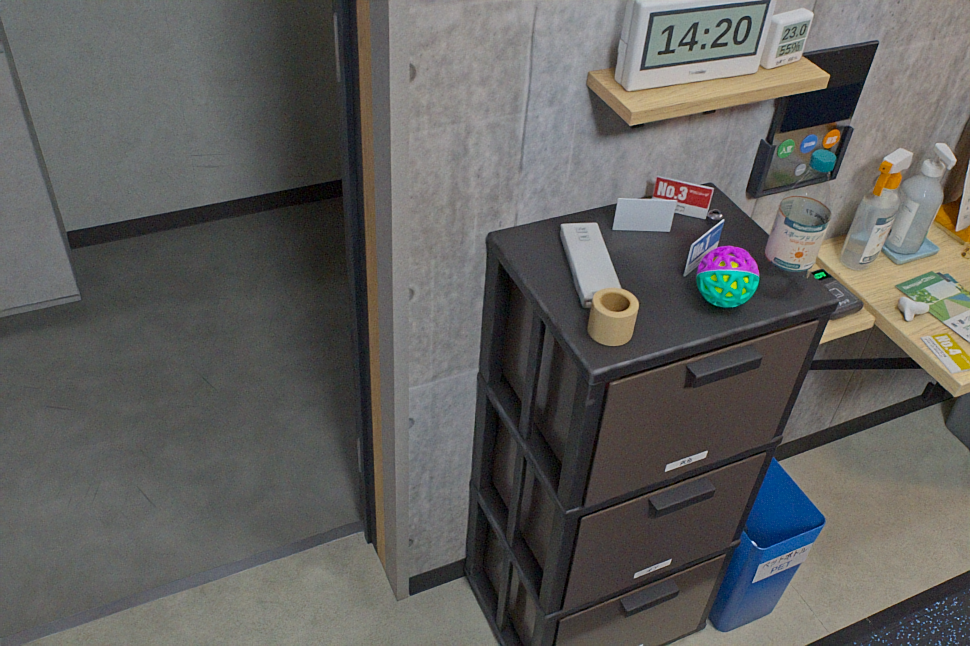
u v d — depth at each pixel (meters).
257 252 2.748
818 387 2.136
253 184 2.828
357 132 1.329
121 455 2.160
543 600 1.551
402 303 1.387
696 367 1.235
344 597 1.927
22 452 2.148
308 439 2.233
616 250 1.357
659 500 1.429
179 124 2.603
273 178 2.845
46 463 2.129
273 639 1.847
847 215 1.749
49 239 2.333
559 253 1.343
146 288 2.597
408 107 1.173
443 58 1.159
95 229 2.696
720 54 1.242
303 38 2.598
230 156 2.735
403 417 1.557
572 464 1.299
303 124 2.770
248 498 2.094
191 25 2.442
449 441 1.667
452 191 1.301
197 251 2.733
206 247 2.749
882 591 2.024
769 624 1.946
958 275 1.707
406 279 1.360
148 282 2.616
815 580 2.033
